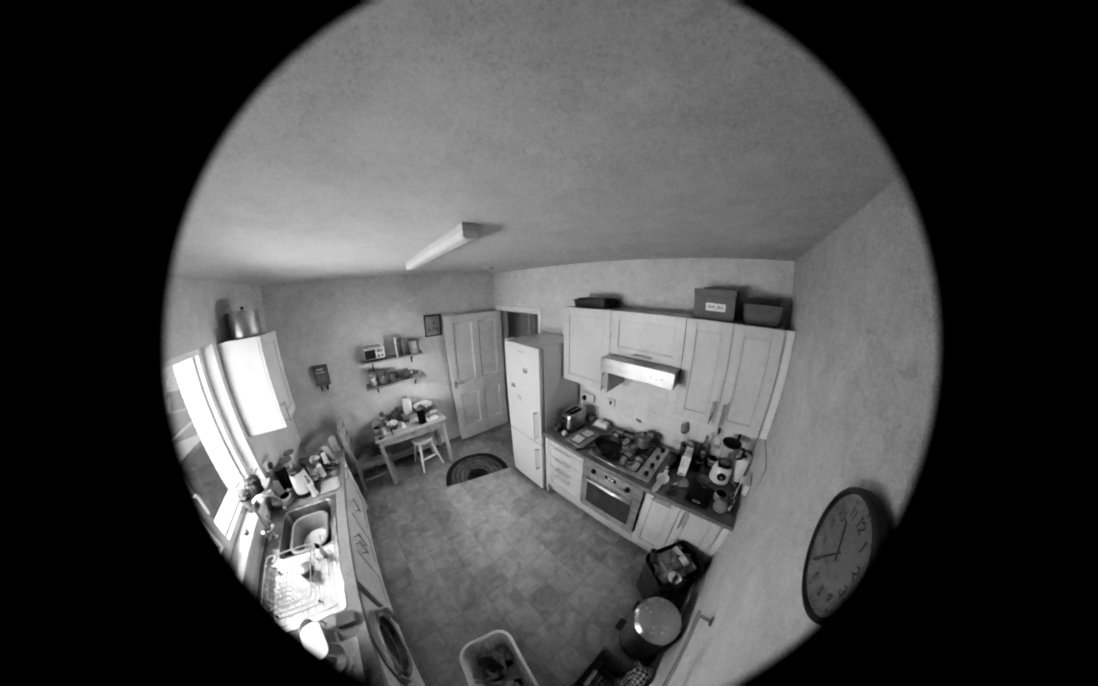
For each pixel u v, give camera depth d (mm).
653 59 148
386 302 2479
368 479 2097
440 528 1845
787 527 418
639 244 1238
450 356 3071
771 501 638
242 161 160
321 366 1980
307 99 130
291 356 1747
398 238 900
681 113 227
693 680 299
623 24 112
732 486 1324
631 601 1195
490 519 2031
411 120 234
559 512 2152
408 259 1502
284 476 1055
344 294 2101
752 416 1151
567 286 2497
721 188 433
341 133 212
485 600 1221
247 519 624
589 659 815
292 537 775
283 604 406
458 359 3175
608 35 127
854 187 232
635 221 807
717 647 344
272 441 1210
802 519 361
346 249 912
